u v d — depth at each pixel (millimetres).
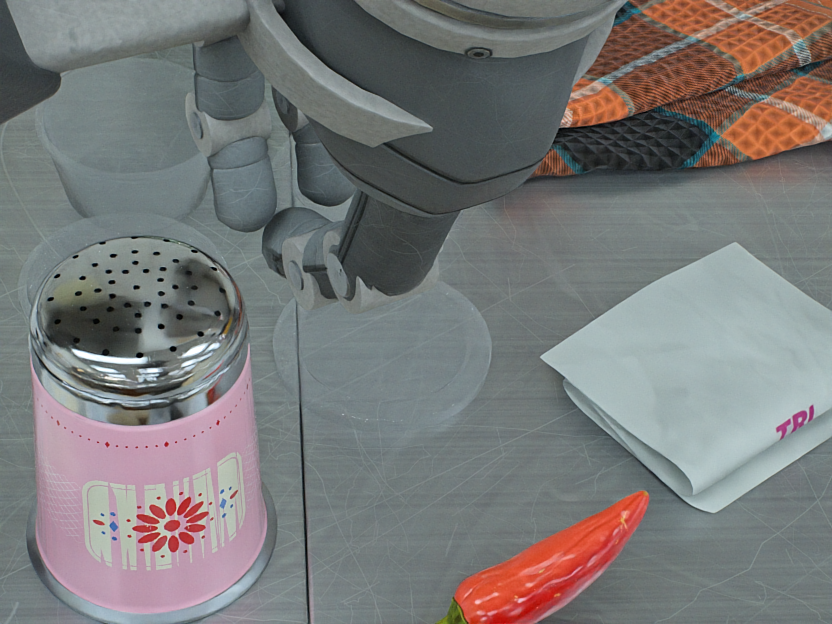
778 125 786
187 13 297
